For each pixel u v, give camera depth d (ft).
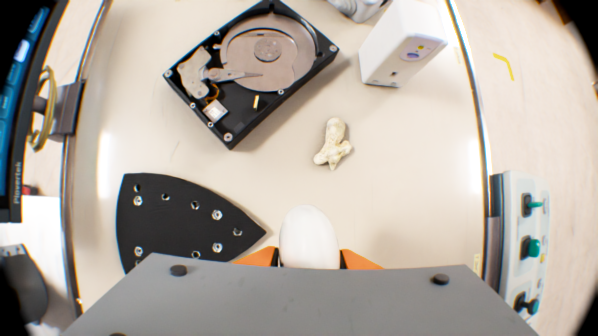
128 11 0.855
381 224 0.920
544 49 4.806
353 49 0.965
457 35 1.071
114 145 0.816
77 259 0.755
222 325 0.200
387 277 0.293
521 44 4.583
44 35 0.608
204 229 0.812
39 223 1.167
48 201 1.194
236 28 0.855
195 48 0.799
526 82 4.439
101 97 0.818
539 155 4.295
